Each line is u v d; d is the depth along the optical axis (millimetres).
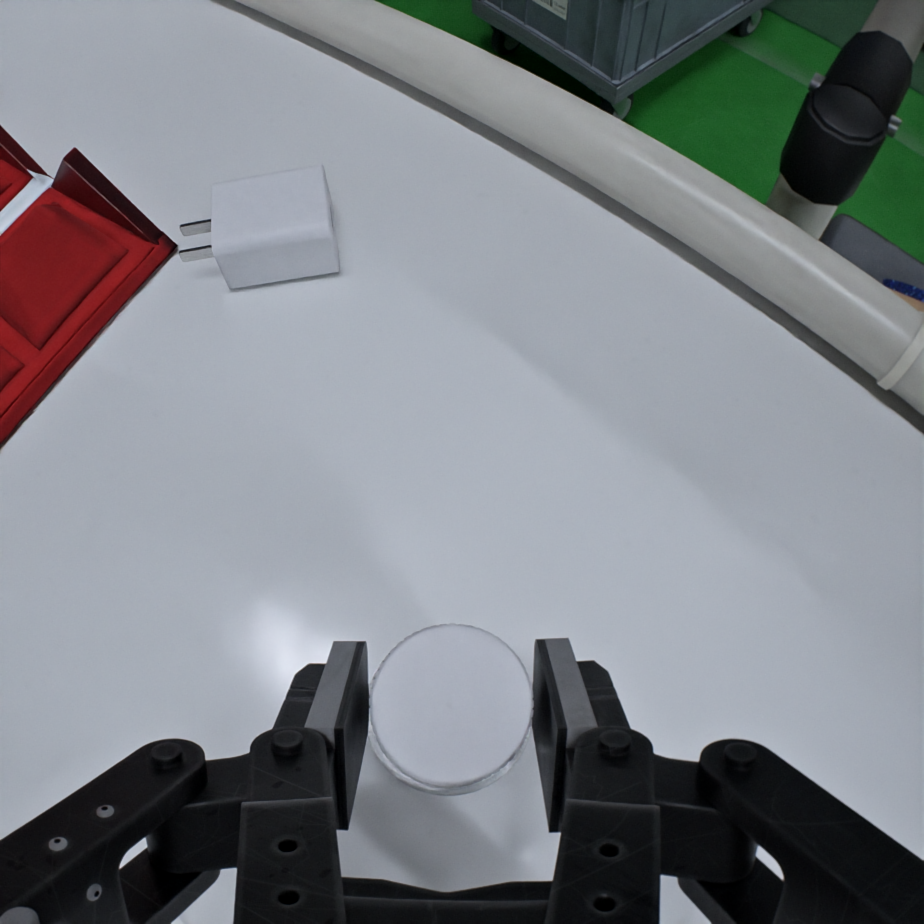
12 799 214
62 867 84
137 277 291
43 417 277
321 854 79
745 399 224
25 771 217
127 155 332
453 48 283
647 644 199
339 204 294
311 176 266
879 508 198
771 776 85
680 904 164
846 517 199
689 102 1480
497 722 123
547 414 237
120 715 221
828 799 77
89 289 289
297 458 249
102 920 88
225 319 279
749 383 226
